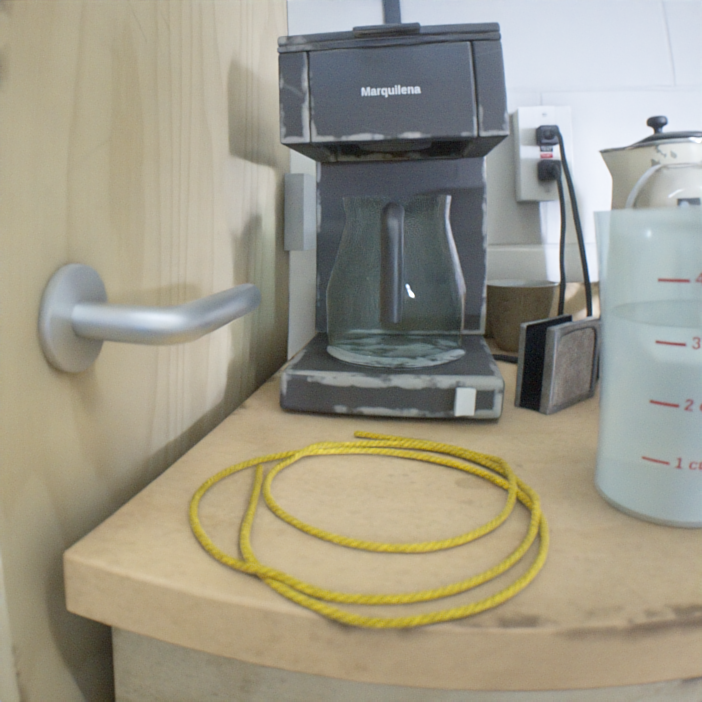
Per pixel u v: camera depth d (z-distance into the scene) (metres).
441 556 0.205
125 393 0.322
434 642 0.157
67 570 0.220
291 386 0.418
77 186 0.284
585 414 0.351
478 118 0.376
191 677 0.222
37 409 0.247
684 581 0.138
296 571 0.207
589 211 0.633
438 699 0.176
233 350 0.501
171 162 0.387
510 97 0.685
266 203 0.603
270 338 0.617
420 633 0.160
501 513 0.227
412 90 0.395
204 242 0.439
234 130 0.510
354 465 0.318
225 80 0.490
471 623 0.155
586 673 0.131
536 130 0.621
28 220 0.248
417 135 0.392
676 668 0.114
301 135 0.426
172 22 0.391
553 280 0.647
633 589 0.146
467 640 0.153
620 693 0.141
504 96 0.368
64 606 0.251
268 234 0.609
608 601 0.145
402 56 0.399
